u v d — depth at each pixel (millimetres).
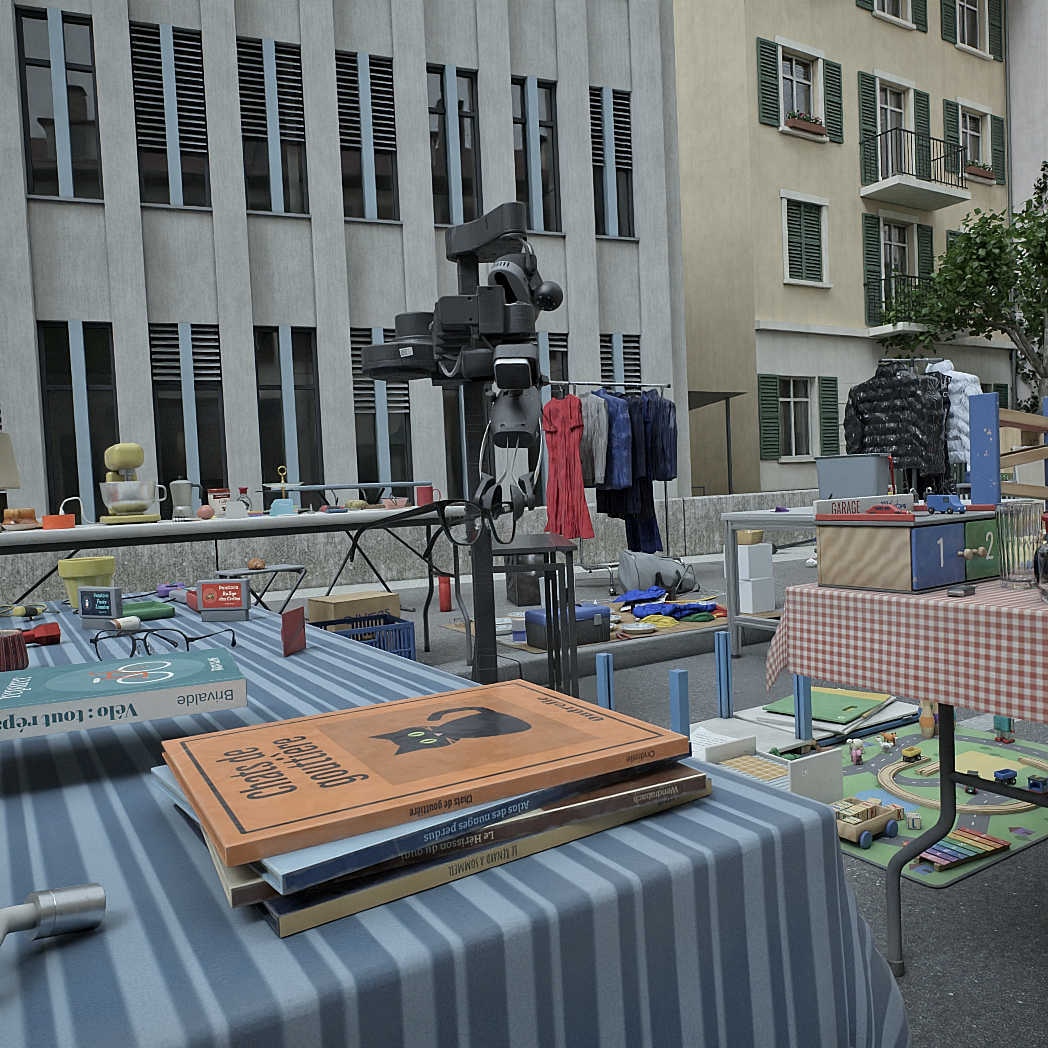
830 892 527
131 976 378
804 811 528
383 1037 374
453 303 1091
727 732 3061
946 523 1501
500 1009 405
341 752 554
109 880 475
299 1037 355
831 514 1516
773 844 502
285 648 1110
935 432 5682
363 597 4706
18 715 607
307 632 1303
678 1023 461
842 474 4021
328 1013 361
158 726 798
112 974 380
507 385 1038
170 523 3270
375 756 542
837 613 1481
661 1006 455
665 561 6251
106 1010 354
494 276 1411
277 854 424
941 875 2002
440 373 1515
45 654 1214
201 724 797
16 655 1053
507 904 428
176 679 677
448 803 469
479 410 1561
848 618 1462
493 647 1579
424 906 429
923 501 4832
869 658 1429
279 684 951
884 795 2507
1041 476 8044
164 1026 341
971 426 1759
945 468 5940
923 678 1346
